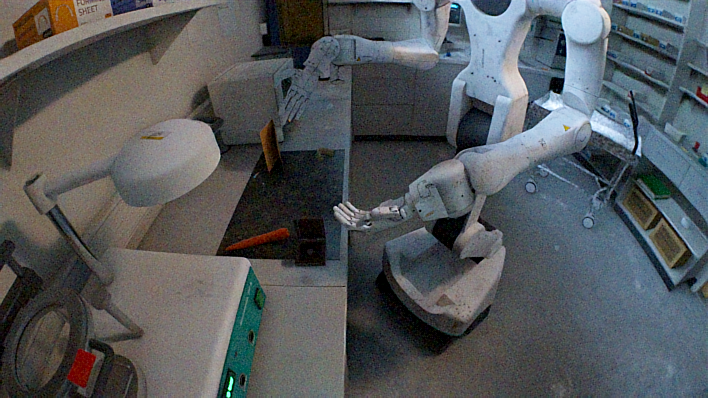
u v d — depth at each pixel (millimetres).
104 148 547
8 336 146
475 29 599
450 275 1271
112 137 573
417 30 2590
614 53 1753
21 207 305
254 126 1018
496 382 1085
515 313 1365
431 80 2387
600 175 2229
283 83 1166
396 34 2630
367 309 1469
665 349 909
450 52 2503
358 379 1170
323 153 998
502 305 1416
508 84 618
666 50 1149
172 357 316
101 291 274
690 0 708
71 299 205
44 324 300
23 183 310
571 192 2162
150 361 305
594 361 1036
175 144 295
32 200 249
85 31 248
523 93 642
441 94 2470
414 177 2386
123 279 413
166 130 322
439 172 502
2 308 159
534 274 1551
